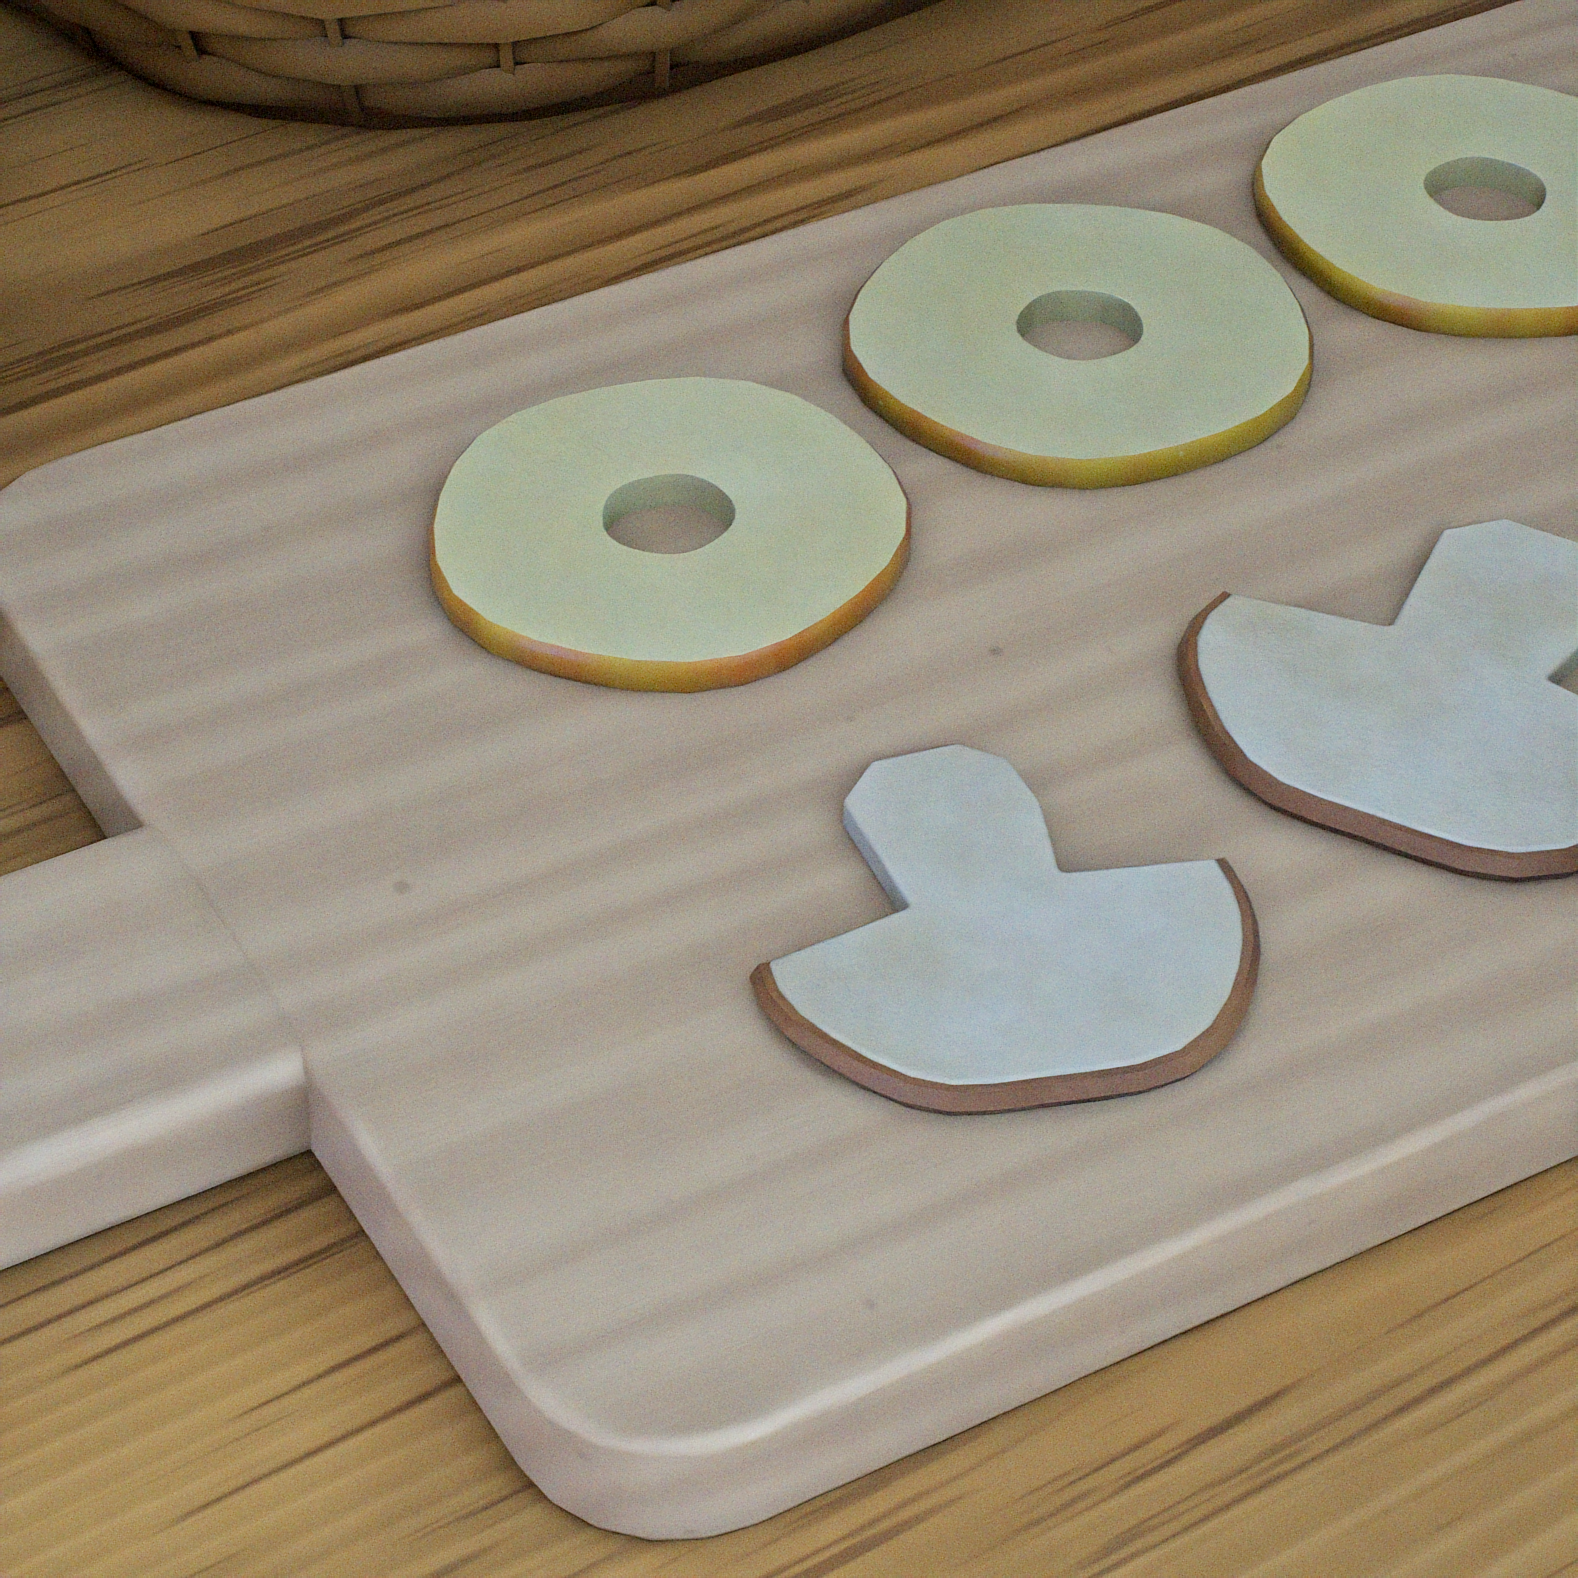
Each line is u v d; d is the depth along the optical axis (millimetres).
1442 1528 453
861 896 502
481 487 552
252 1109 480
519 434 561
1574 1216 488
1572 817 507
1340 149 617
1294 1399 467
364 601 543
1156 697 531
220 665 532
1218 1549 451
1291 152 617
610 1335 449
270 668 532
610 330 589
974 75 674
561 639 529
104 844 507
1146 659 536
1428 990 491
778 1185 466
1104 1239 461
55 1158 469
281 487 561
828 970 485
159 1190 480
